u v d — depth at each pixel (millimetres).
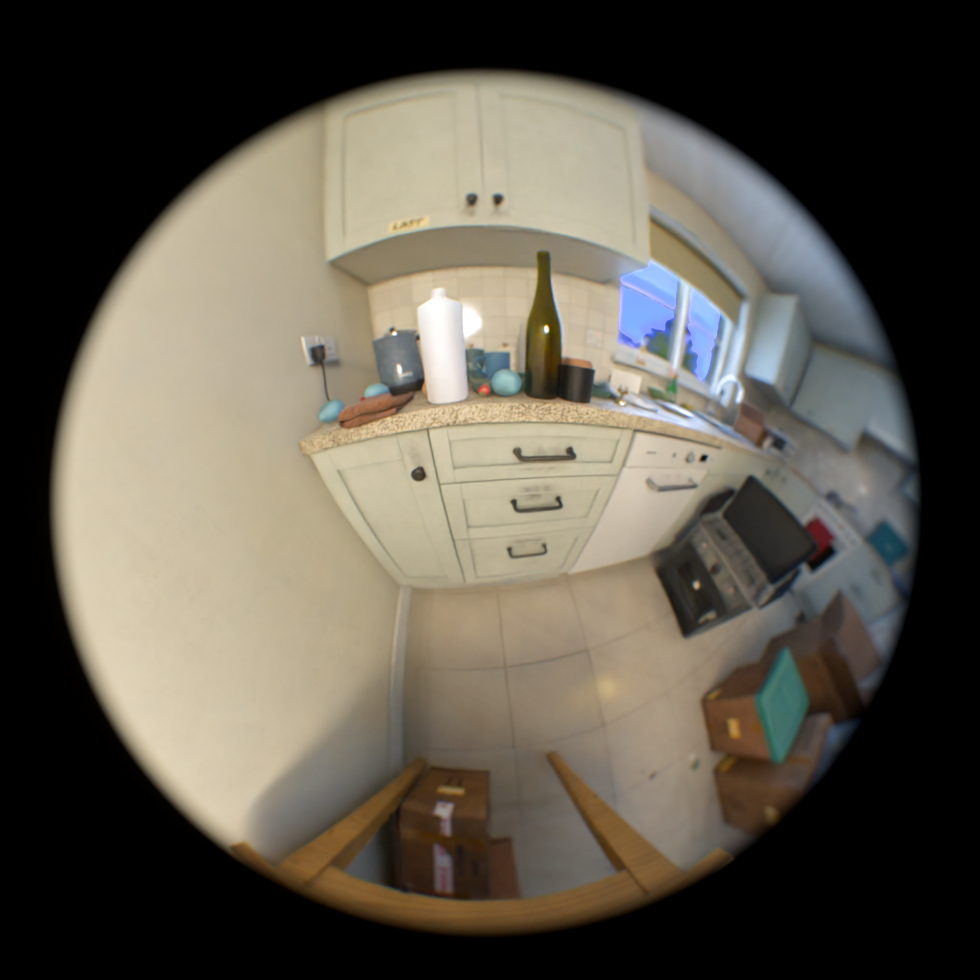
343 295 299
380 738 287
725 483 536
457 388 321
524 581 982
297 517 314
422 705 510
